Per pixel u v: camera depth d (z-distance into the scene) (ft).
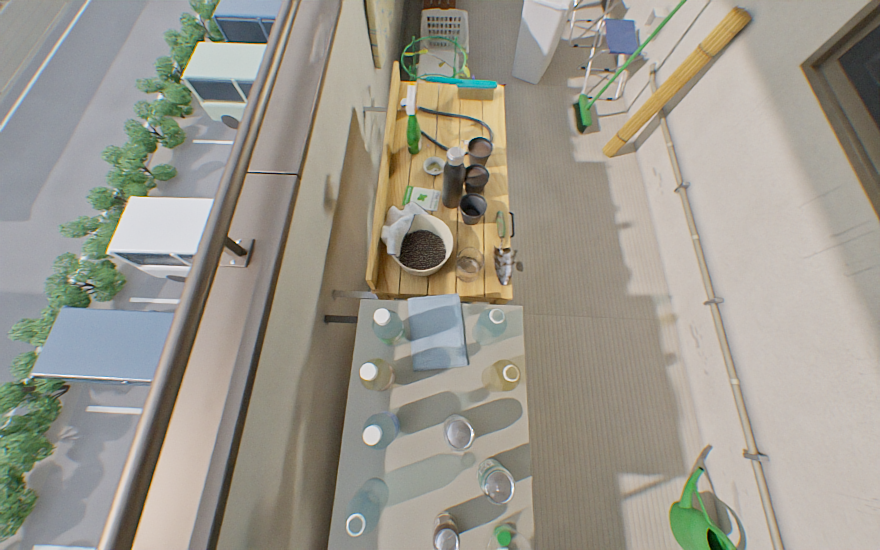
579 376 5.700
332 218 3.733
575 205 6.962
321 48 3.202
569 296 6.226
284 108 2.919
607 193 7.080
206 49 29.270
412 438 2.582
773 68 4.388
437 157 3.997
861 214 3.402
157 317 21.165
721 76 5.224
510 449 2.560
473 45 8.759
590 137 7.641
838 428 3.522
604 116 7.883
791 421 3.993
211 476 1.891
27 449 20.594
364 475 2.488
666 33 6.590
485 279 3.508
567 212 6.898
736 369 4.761
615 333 5.978
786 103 4.203
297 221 2.823
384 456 2.535
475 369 2.776
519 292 6.248
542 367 5.750
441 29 8.157
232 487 2.052
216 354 2.140
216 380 2.081
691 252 5.712
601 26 9.096
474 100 4.444
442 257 3.545
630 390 5.624
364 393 2.699
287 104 2.936
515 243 6.623
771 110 4.395
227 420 1.998
